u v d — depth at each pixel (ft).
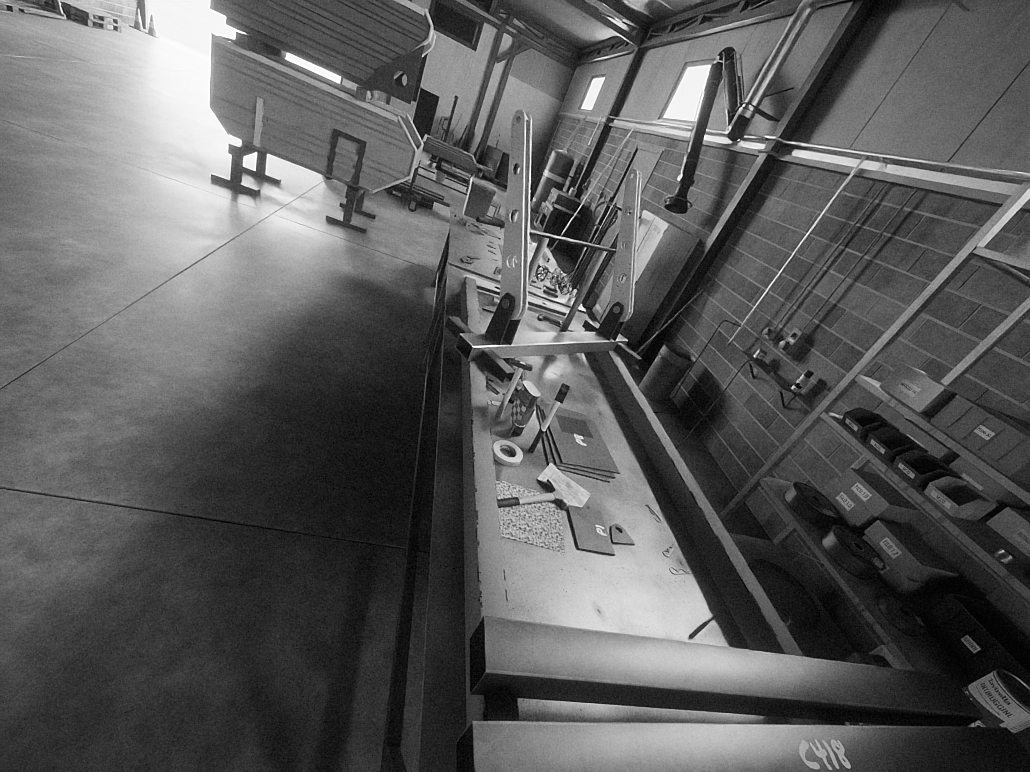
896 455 7.714
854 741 3.515
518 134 6.409
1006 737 4.234
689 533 6.090
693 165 19.015
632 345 21.458
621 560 5.183
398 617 5.987
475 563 3.951
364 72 16.478
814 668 3.985
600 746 2.746
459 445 5.730
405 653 5.552
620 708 3.744
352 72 16.433
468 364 6.825
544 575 4.567
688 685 3.338
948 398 7.458
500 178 50.939
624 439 7.587
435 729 3.104
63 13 32.349
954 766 3.704
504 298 6.887
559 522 5.288
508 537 4.787
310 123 17.095
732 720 4.063
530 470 5.885
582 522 5.404
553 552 4.870
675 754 2.885
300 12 15.322
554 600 4.366
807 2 14.643
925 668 6.600
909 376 7.818
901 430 8.700
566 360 9.406
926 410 7.555
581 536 5.199
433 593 3.926
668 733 2.980
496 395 7.110
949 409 7.042
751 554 10.572
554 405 5.781
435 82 47.707
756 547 10.894
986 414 6.588
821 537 8.565
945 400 7.478
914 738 3.780
